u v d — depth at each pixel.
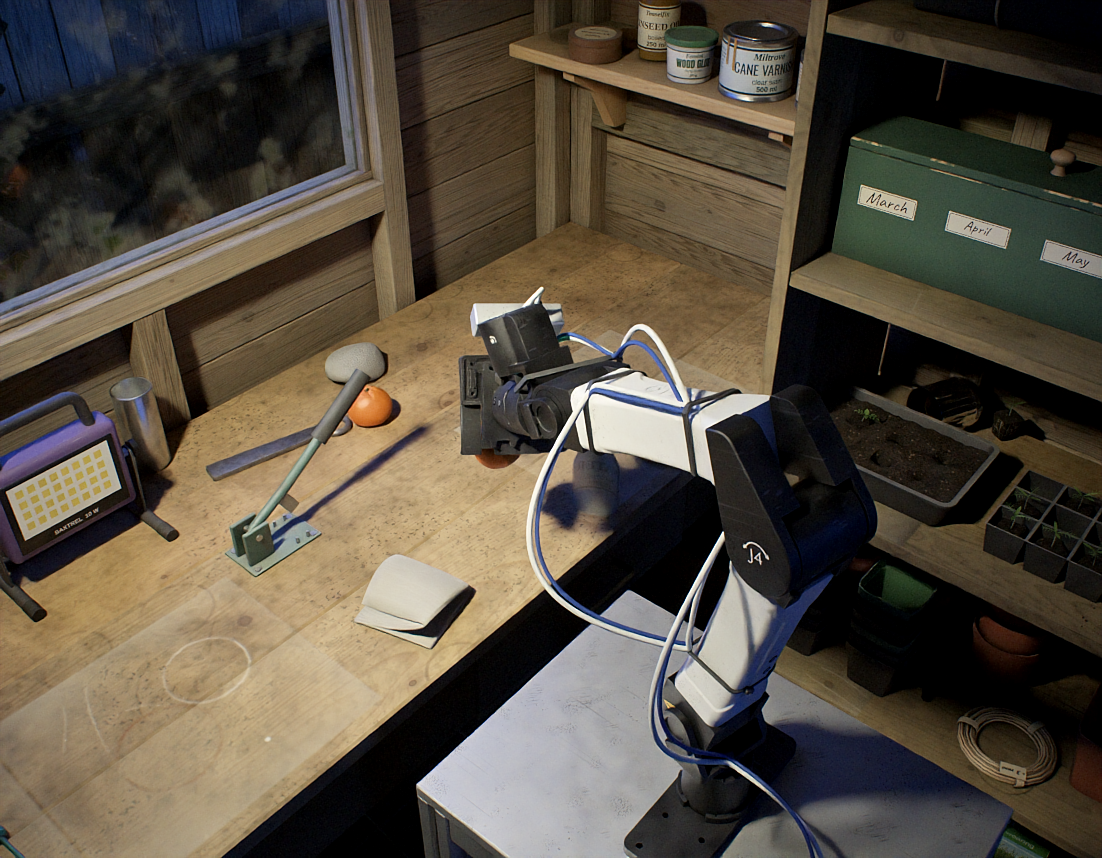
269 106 2.359
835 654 1.659
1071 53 1.000
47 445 1.161
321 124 2.483
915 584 1.542
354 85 1.495
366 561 1.251
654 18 1.538
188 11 2.117
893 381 1.721
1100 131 1.344
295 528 1.292
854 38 1.091
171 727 1.060
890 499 1.403
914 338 1.659
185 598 1.202
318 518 1.311
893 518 1.403
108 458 1.208
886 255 1.267
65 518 1.195
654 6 1.528
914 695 1.595
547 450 1.109
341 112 1.541
